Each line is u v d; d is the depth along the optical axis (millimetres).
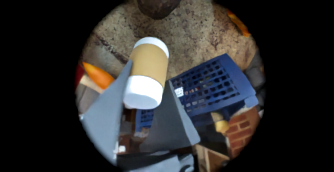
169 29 111
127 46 125
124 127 1287
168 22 101
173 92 88
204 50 147
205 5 79
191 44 136
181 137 64
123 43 119
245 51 145
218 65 151
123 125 1286
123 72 51
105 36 100
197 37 124
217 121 404
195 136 68
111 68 160
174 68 184
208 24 104
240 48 140
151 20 96
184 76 191
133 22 94
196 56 159
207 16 93
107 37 102
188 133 64
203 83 153
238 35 114
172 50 144
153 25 103
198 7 83
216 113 467
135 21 93
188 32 116
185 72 191
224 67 140
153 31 111
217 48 143
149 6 52
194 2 77
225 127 400
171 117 79
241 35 113
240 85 109
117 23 89
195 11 88
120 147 1213
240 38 119
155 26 104
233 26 101
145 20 95
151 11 59
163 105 92
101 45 110
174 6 57
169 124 78
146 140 98
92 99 839
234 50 146
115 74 177
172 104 83
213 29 111
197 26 108
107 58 136
